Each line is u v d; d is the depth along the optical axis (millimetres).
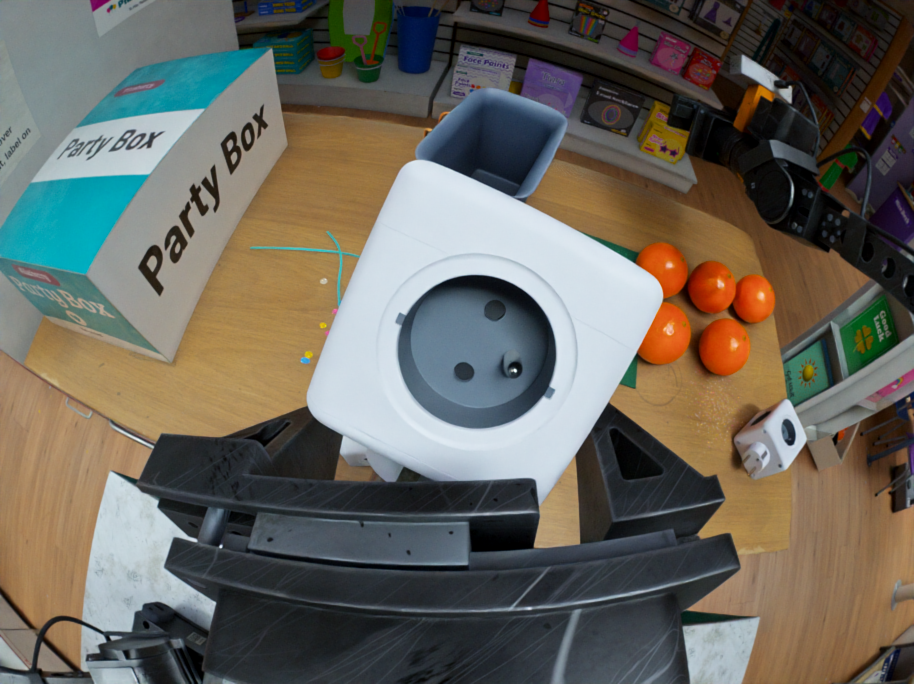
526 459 100
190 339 429
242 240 498
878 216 2338
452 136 447
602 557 62
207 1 518
